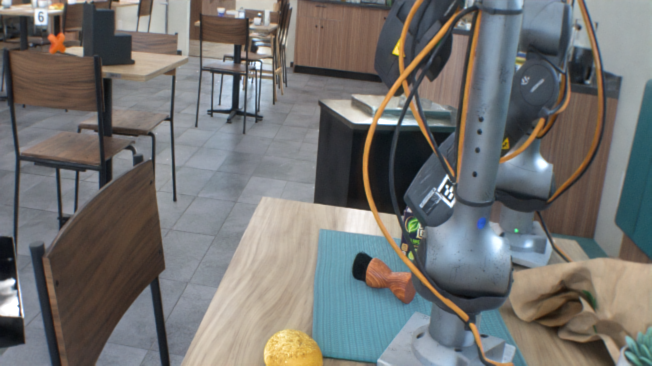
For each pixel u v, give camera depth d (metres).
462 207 0.721
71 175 4.067
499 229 1.167
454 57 4.959
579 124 2.446
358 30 8.857
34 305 2.515
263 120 6.041
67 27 5.621
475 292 0.743
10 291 1.153
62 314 0.828
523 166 1.115
